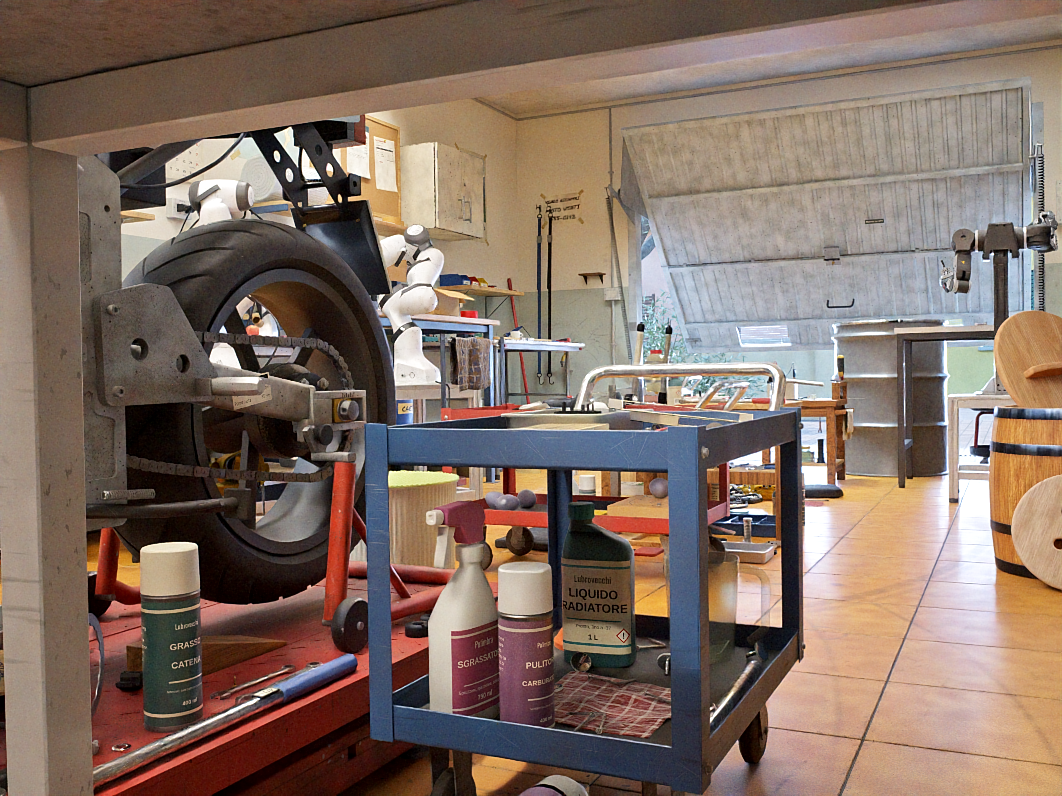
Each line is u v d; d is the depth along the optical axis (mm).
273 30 471
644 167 6942
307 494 1788
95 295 1173
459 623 1219
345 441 1707
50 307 562
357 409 1603
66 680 570
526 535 3316
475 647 1232
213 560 1467
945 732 1651
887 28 383
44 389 558
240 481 1637
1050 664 2016
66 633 570
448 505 1243
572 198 7212
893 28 383
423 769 1534
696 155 6746
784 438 1449
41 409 557
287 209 4667
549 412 1623
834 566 3067
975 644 2173
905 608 2513
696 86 6742
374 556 1224
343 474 1482
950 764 1516
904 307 7139
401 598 1630
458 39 438
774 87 6581
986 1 356
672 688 1065
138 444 1381
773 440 1384
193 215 4489
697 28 394
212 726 1111
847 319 7346
